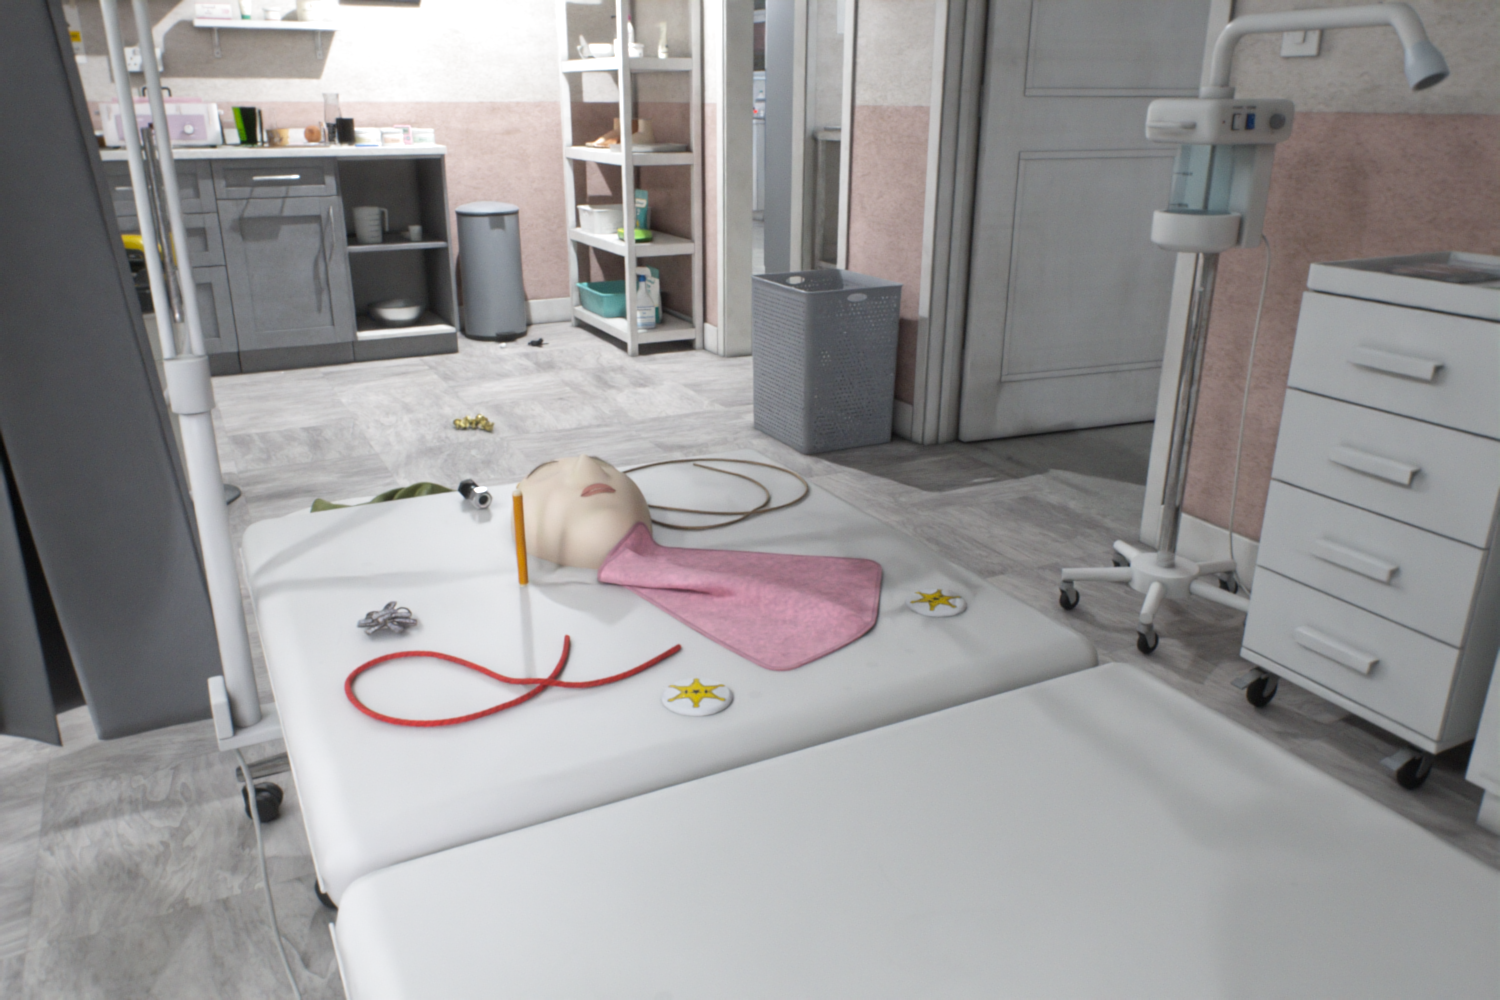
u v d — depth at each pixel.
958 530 2.983
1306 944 0.648
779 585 1.079
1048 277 3.628
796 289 3.467
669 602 1.078
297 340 4.653
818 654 0.978
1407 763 1.844
